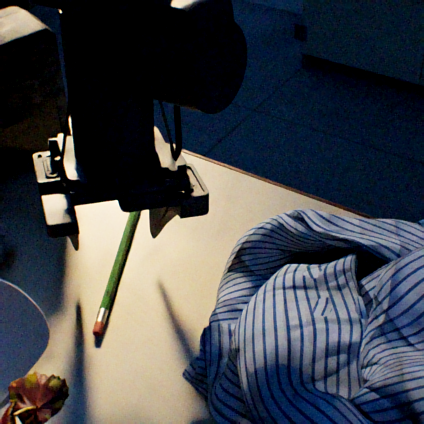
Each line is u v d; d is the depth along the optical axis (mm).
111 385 565
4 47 674
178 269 656
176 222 703
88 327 609
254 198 727
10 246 653
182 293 635
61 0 467
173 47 458
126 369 576
